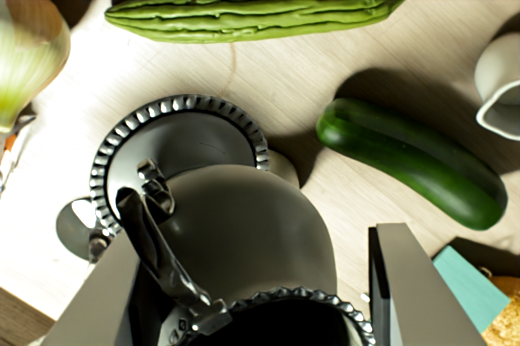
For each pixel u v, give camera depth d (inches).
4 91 23.64
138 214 7.45
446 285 7.74
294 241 9.42
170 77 26.71
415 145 25.89
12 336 79.68
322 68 26.24
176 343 8.04
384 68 26.13
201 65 26.40
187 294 7.50
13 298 76.71
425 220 29.53
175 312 9.02
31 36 23.22
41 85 24.25
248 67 26.36
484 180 26.25
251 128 11.87
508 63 23.88
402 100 26.76
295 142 27.90
